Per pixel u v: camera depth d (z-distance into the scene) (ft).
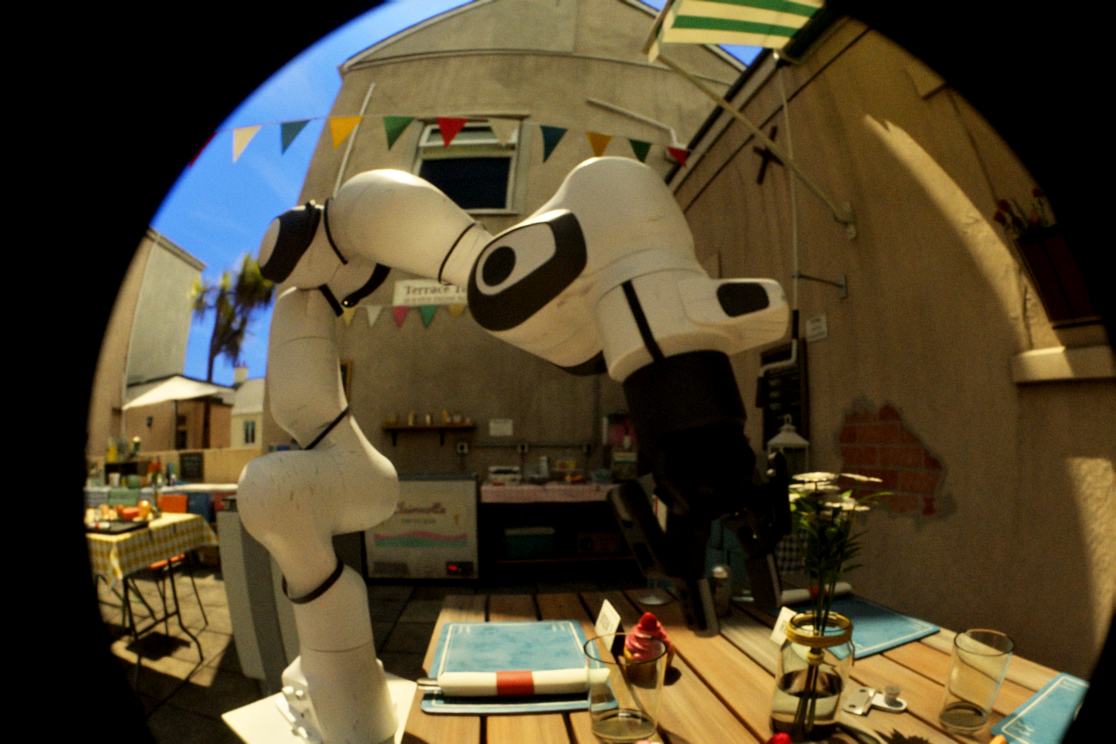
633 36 13.500
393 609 9.527
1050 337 2.303
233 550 3.769
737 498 1.015
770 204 6.463
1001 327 2.855
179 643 5.486
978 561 3.278
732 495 1.011
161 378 22.280
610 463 13.006
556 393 13.918
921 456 4.091
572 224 1.005
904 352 4.222
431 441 13.237
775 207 6.338
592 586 12.129
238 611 3.798
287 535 1.477
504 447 13.696
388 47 11.229
